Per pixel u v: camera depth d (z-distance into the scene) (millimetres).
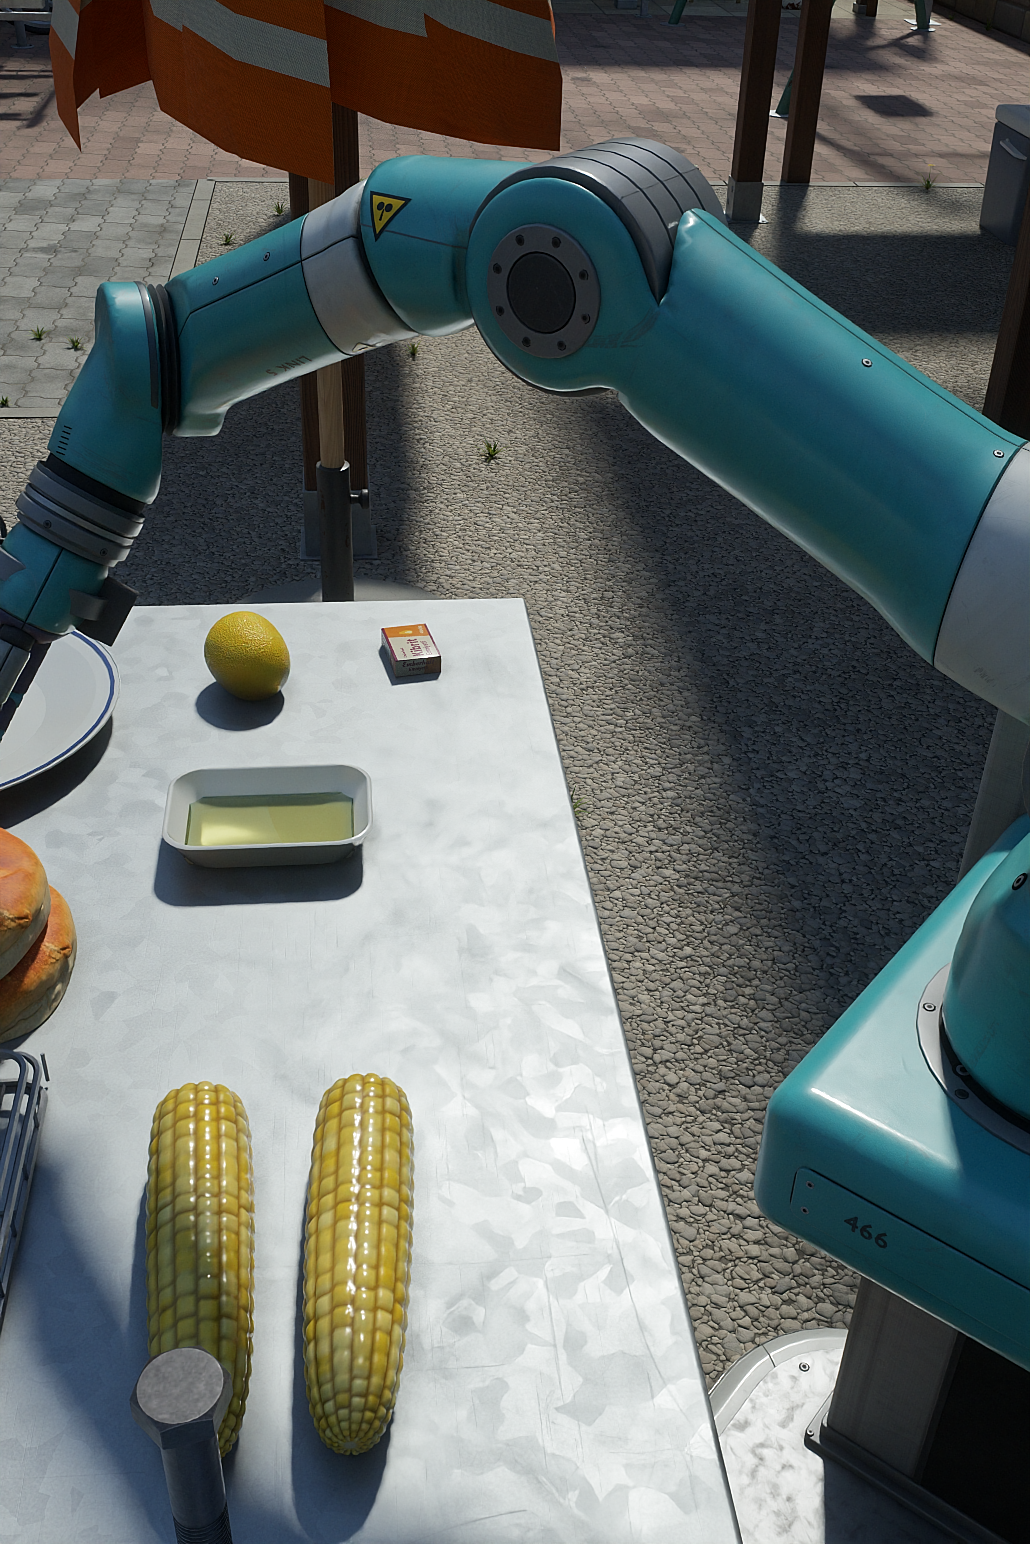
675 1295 704
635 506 3235
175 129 6167
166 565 2939
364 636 1210
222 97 1835
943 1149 617
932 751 2473
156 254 4683
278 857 944
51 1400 649
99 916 915
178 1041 830
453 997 866
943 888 2174
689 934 2072
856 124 6680
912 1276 627
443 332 641
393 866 965
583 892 949
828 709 2572
